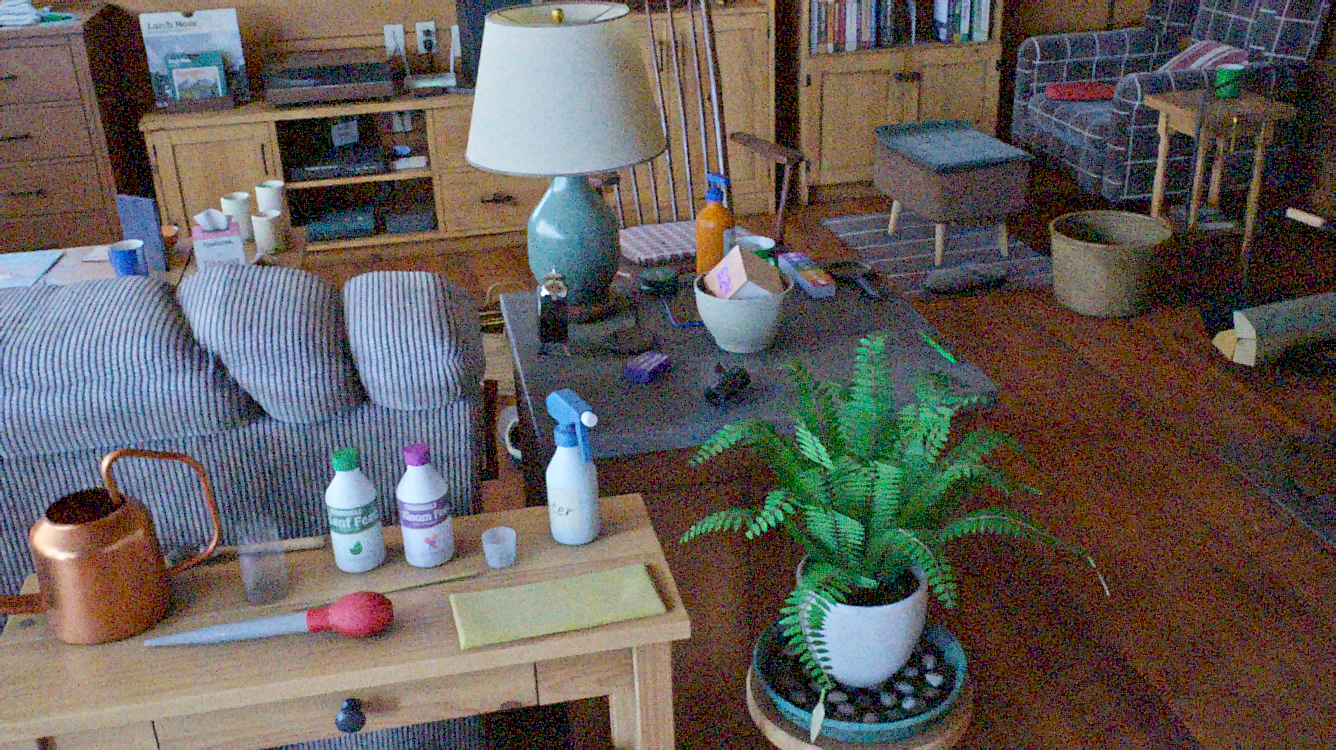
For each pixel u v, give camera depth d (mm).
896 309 2295
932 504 1691
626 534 1679
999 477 1555
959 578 2134
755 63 4946
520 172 2088
